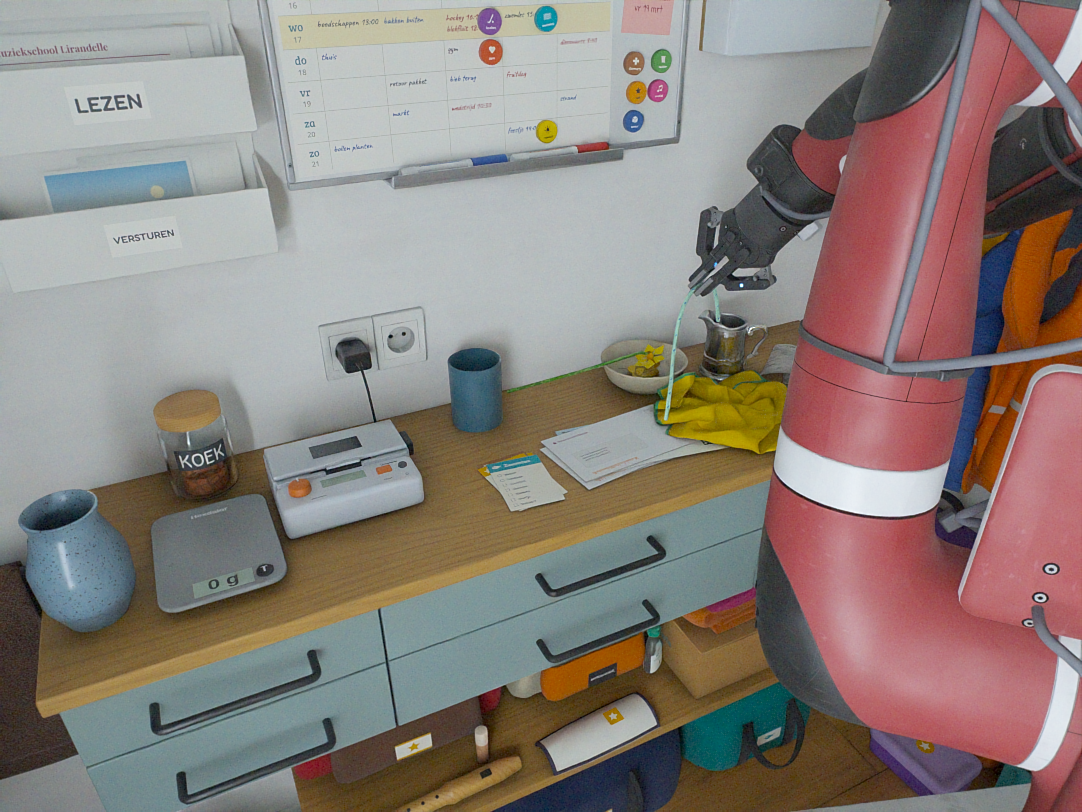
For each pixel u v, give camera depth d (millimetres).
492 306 1146
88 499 778
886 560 498
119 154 849
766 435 1079
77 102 765
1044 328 1284
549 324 1204
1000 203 677
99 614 776
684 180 1193
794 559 523
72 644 780
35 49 771
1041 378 388
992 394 1385
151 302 939
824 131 814
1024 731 483
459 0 925
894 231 432
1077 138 540
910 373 450
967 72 389
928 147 413
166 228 851
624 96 1074
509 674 1031
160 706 812
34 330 897
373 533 925
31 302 882
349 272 1029
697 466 1038
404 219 1029
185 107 808
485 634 977
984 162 420
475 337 1157
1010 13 385
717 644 1309
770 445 1062
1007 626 488
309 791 1205
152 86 787
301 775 1199
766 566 552
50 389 933
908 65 413
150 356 967
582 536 937
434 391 1169
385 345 1090
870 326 453
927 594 503
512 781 1217
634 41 1044
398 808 1154
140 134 801
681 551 1072
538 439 1097
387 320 1074
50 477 979
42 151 771
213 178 895
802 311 1435
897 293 441
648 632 1362
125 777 833
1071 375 382
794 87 1204
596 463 1037
